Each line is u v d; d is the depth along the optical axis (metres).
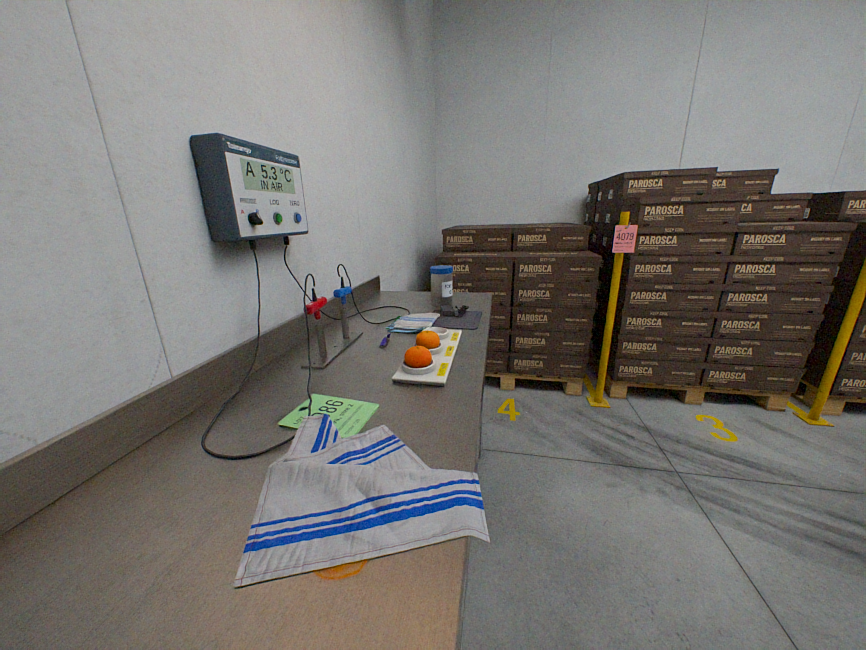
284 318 1.031
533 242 2.357
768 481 1.541
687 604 1.073
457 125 3.176
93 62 0.527
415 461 0.497
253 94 0.868
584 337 2.161
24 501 0.416
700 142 2.815
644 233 1.914
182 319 0.695
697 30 2.610
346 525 0.396
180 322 0.691
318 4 1.151
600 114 2.908
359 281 1.582
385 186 1.890
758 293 1.884
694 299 1.962
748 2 2.502
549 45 2.842
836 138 2.620
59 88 0.488
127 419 0.531
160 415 0.584
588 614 1.056
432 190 3.198
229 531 0.395
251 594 0.327
